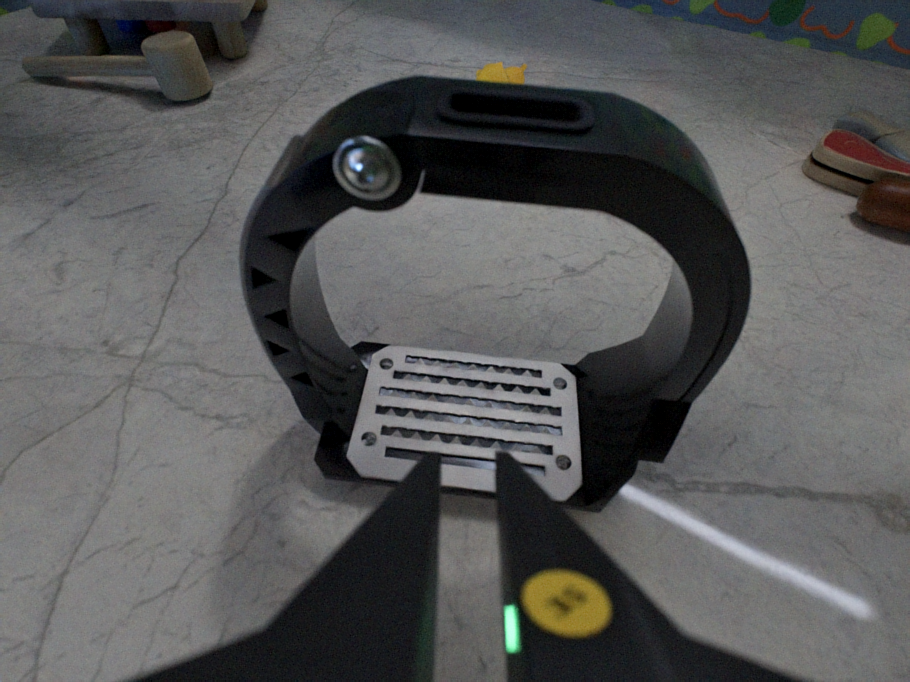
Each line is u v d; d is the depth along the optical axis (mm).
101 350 244
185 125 382
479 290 281
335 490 204
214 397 229
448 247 303
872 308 284
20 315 256
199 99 409
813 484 214
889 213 317
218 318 260
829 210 344
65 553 184
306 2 562
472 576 185
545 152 101
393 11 555
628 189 105
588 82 458
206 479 205
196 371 238
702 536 198
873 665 172
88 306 262
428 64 470
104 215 310
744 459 220
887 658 173
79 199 319
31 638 167
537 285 285
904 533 202
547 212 329
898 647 176
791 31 532
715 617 179
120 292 269
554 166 103
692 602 182
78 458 208
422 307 271
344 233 308
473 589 182
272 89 425
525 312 271
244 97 414
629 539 196
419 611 53
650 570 189
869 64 512
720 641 175
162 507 197
